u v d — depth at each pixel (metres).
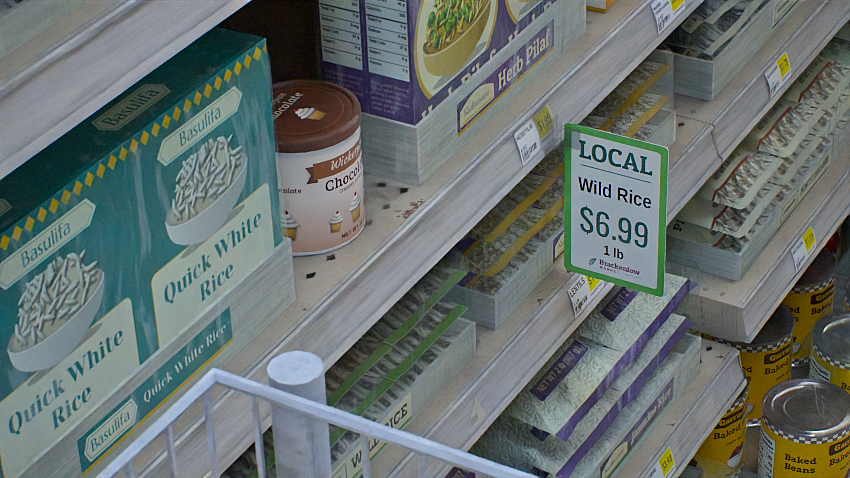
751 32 2.133
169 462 0.845
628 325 2.005
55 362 1.234
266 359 1.399
